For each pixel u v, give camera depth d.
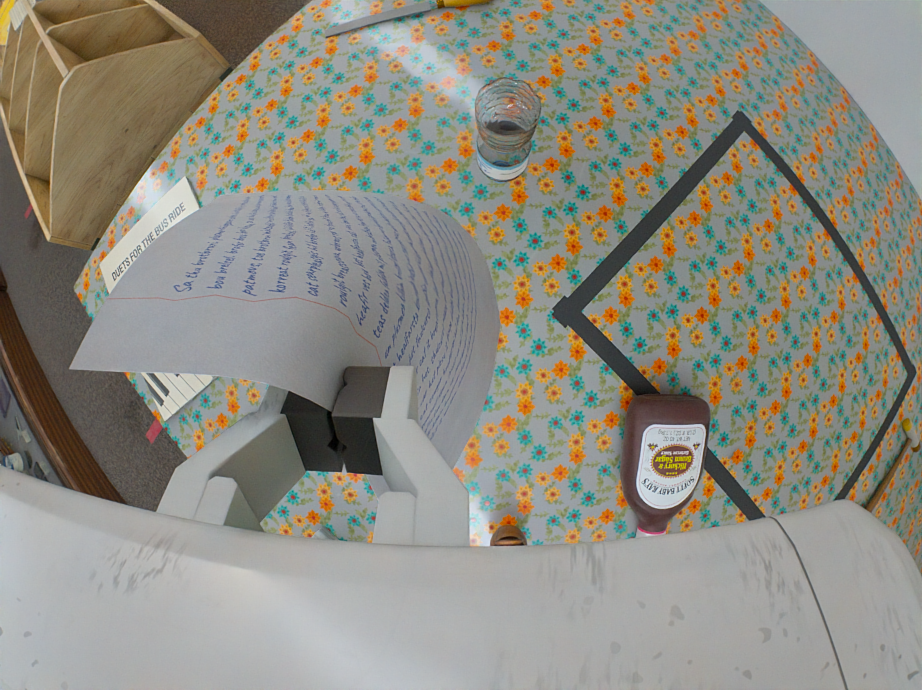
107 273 0.585
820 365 0.550
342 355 0.093
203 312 0.083
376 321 0.113
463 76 0.564
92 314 0.596
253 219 0.148
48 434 1.352
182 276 0.092
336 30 0.563
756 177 0.549
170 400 0.583
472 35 0.561
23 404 1.312
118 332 0.072
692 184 0.554
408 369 0.092
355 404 0.084
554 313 0.566
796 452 0.555
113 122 0.562
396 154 0.570
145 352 0.071
